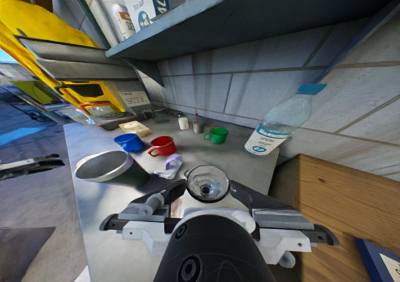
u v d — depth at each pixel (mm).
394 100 196
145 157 365
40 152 1525
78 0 496
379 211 209
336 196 236
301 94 189
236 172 301
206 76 395
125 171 184
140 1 243
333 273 143
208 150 397
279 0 123
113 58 426
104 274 145
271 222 68
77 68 368
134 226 66
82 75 385
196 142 449
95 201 233
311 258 155
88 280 323
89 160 187
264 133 266
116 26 497
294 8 137
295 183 284
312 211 210
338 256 157
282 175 391
